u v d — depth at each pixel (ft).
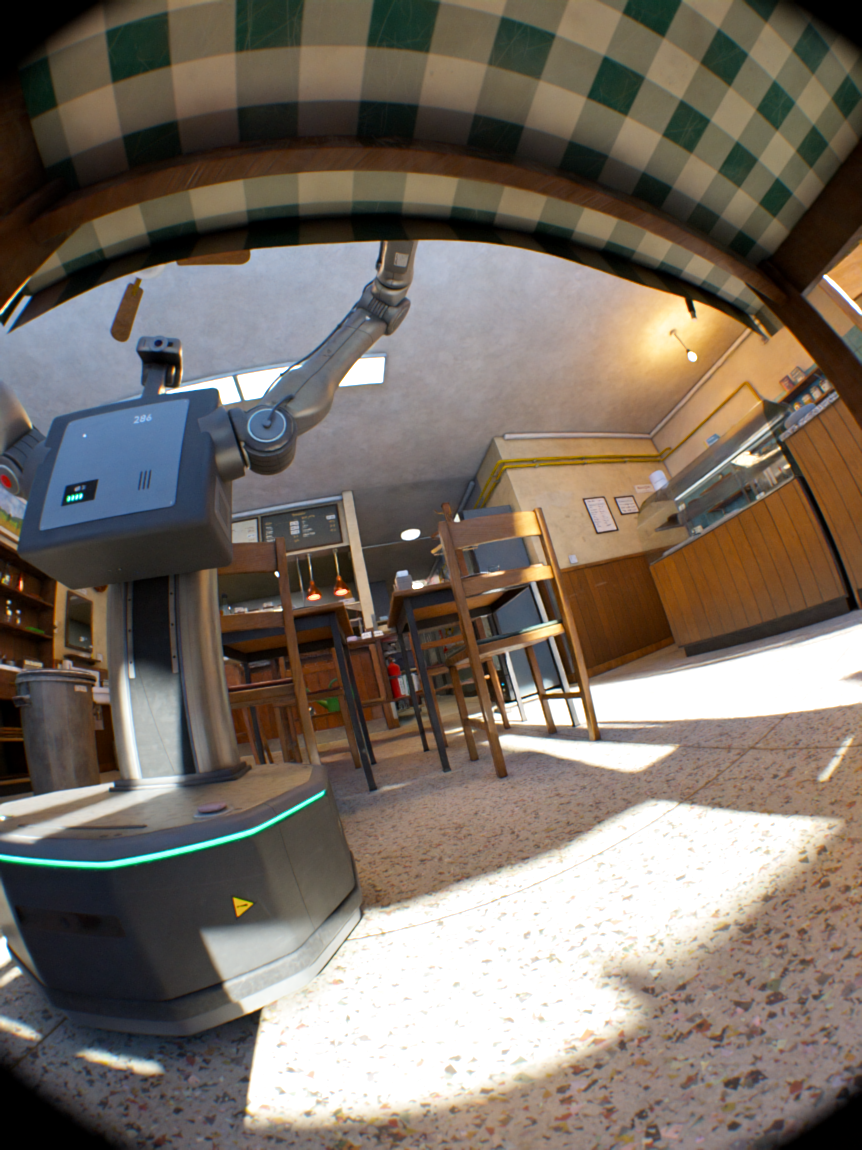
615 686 7.237
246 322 6.318
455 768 4.358
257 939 0.730
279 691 3.044
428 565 25.741
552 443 13.815
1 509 5.387
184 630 1.830
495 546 12.118
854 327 5.302
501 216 0.811
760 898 0.682
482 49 0.307
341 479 13.377
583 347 9.556
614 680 8.225
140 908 0.550
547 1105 0.254
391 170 0.495
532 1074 0.365
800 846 0.793
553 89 0.412
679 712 3.514
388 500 15.856
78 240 0.428
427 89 0.408
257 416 1.790
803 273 0.784
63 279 0.496
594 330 8.921
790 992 0.279
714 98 0.327
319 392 2.010
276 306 6.233
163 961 0.494
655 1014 0.445
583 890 1.220
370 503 15.680
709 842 1.169
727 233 0.821
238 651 5.622
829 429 3.464
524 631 4.035
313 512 14.036
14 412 1.086
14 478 1.185
